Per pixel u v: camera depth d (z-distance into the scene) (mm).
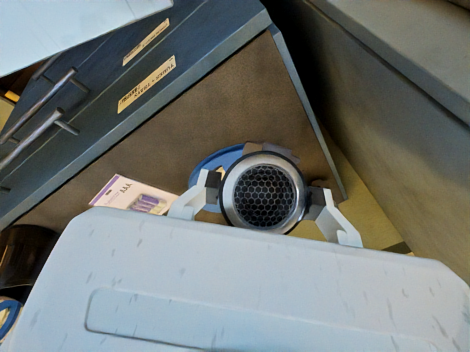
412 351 96
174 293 99
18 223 378
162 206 409
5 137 470
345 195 577
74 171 349
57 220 394
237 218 152
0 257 346
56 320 89
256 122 328
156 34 380
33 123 574
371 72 226
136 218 121
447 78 147
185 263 108
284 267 111
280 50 260
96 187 355
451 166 183
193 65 269
